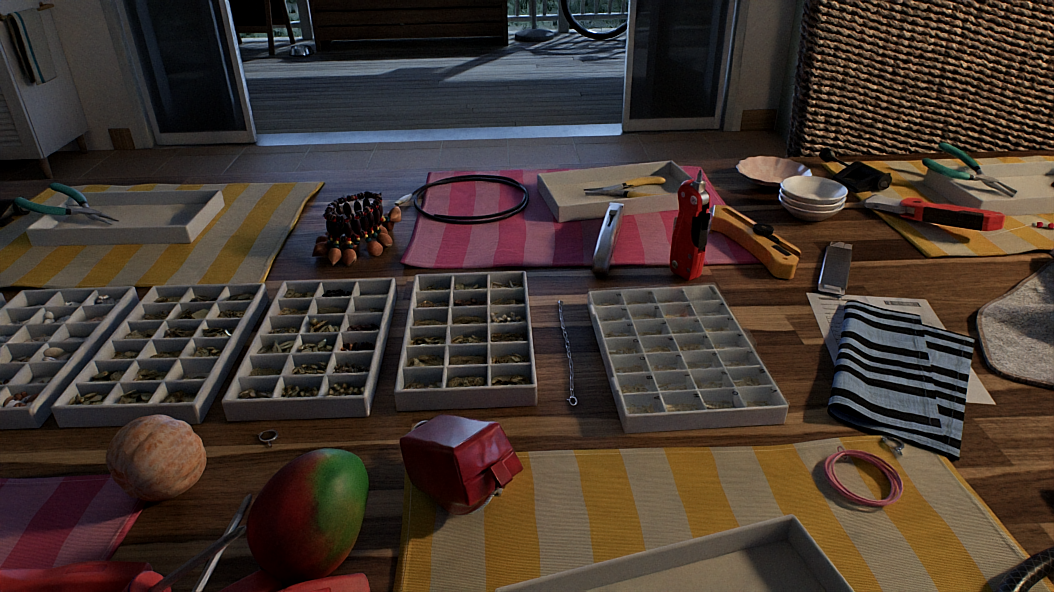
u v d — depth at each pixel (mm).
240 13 5329
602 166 1137
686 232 791
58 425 615
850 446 573
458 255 876
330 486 452
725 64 3455
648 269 840
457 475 471
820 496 529
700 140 3500
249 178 1123
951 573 470
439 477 489
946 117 1183
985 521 505
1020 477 543
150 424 517
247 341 726
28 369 664
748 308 761
